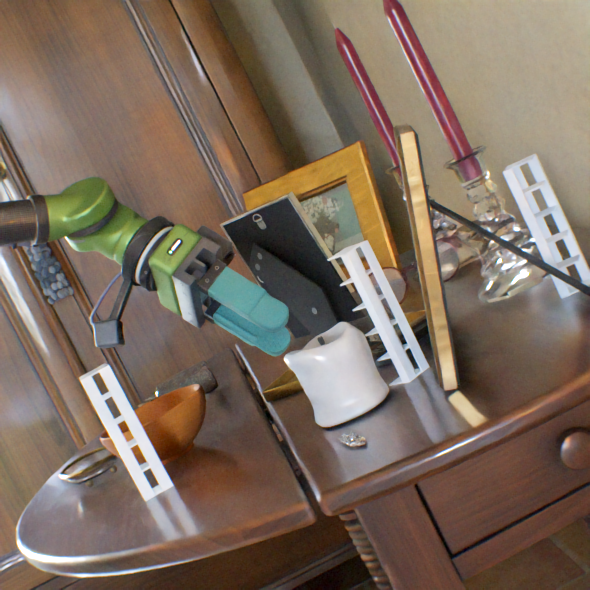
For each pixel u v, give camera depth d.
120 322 1.188
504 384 1.003
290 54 3.067
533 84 1.512
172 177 2.496
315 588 2.894
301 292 1.575
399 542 1.058
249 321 1.193
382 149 2.645
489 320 1.241
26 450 2.510
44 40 2.444
